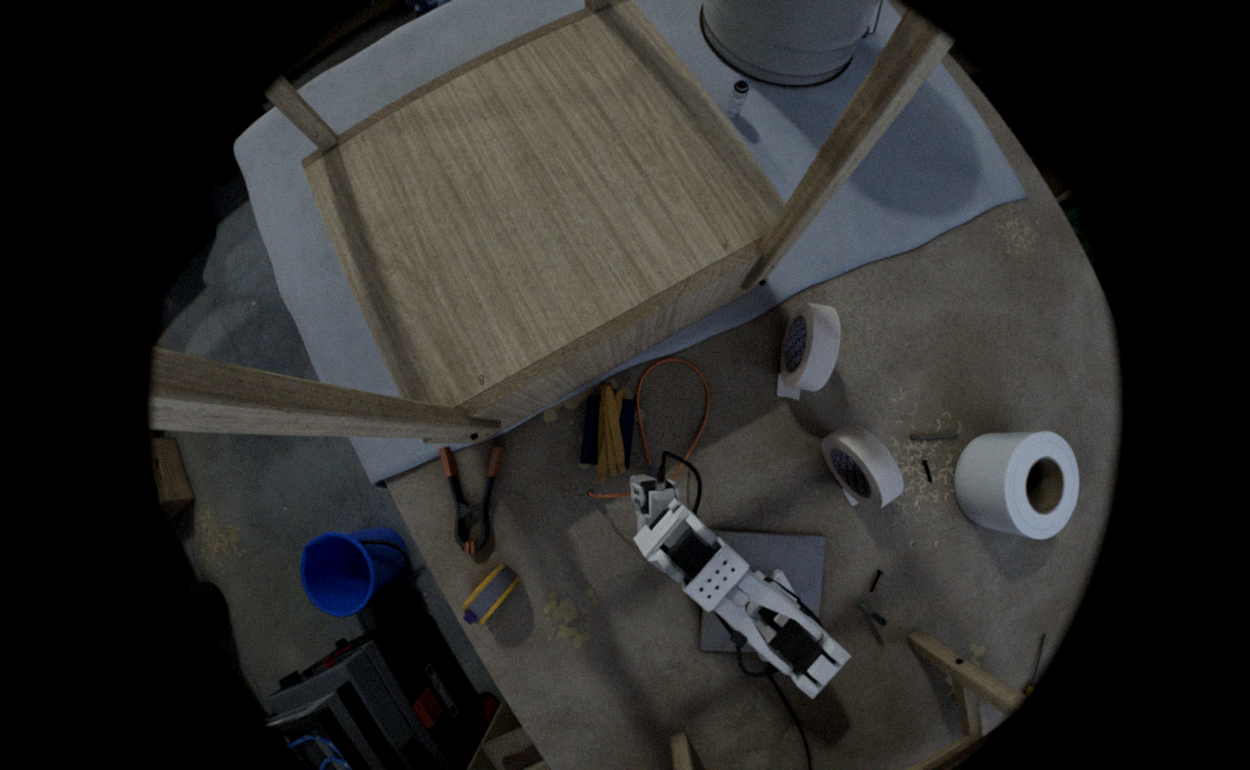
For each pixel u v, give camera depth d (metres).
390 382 0.633
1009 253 0.657
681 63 0.489
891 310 0.648
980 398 0.637
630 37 0.492
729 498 0.625
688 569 0.356
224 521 1.498
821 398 0.636
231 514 1.500
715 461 0.629
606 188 0.475
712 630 0.600
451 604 0.611
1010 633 0.606
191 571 1.477
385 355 0.459
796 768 0.591
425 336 0.461
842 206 0.658
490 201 0.474
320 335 0.630
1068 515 0.517
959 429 0.632
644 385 0.637
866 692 0.601
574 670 0.604
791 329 0.608
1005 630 0.607
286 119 0.667
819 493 0.625
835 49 0.595
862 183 0.662
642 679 0.603
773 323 0.645
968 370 0.641
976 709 0.479
